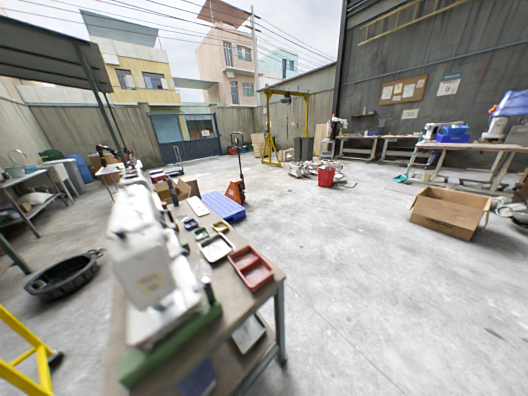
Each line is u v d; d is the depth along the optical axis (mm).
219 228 992
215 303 511
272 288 611
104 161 3211
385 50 4155
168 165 6895
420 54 3723
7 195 2055
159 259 338
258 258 706
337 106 5404
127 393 384
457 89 3467
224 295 594
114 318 547
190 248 848
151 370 412
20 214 2159
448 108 3637
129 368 382
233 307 551
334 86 5220
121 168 2950
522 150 1992
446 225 1745
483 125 3347
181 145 7016
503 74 3017
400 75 4076
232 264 700
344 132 5533
